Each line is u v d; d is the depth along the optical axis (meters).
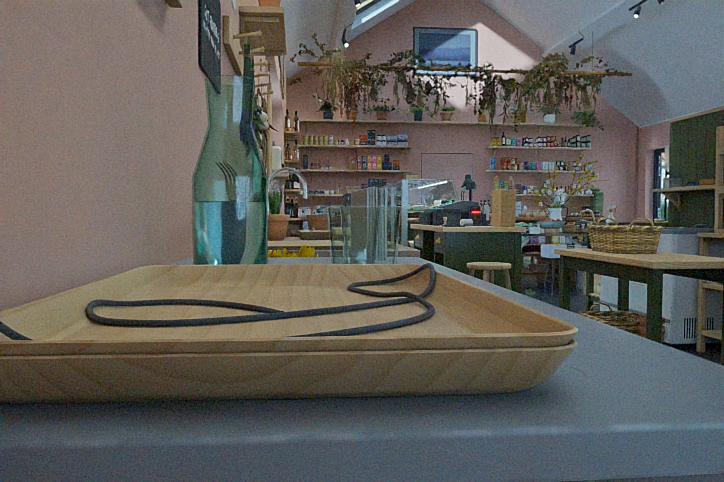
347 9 8.253
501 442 0.241
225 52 1.880
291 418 0.254
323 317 0.442
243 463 0.232
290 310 0.475
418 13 10.750
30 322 0.352
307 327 0.403
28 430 0.237
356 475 0.236
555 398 0.282
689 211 5.508
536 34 10.621
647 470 0.247
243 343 0.261
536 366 0.277
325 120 10.465
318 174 10.709
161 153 1.008
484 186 10.971
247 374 0.266
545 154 11.045
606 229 3.097
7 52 0.471
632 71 9.689
